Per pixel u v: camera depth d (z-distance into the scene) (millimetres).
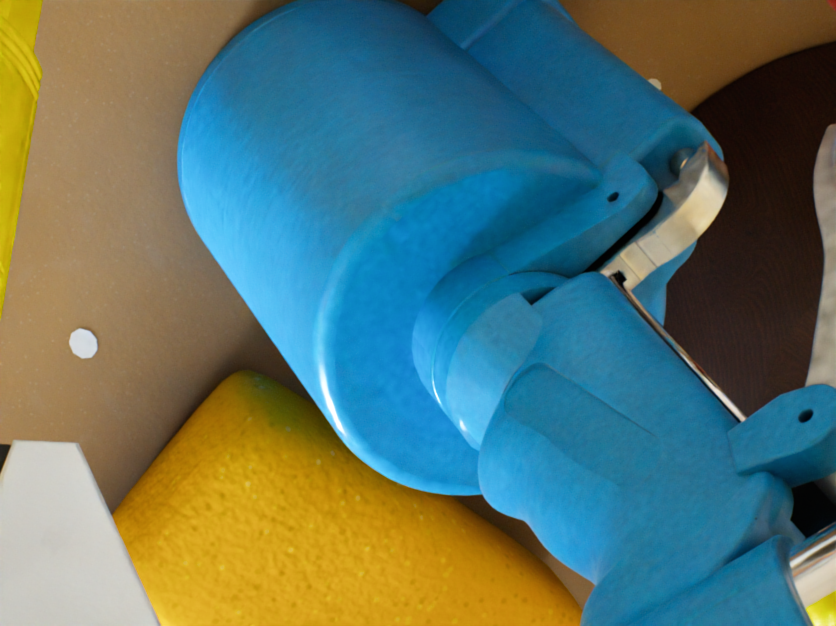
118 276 651
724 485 455
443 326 534
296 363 564
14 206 271
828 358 472
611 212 538
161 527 645
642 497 466
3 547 212
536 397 507
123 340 659
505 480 505
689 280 677
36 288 645
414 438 558
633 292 547
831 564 419
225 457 642
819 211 503
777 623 416
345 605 663
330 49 605
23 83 288
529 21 615
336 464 649
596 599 455
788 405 456
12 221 269
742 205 674
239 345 672
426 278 543
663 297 567
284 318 563
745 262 672
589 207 543
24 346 650
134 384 666
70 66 624
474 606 678
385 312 543
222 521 641
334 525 652
